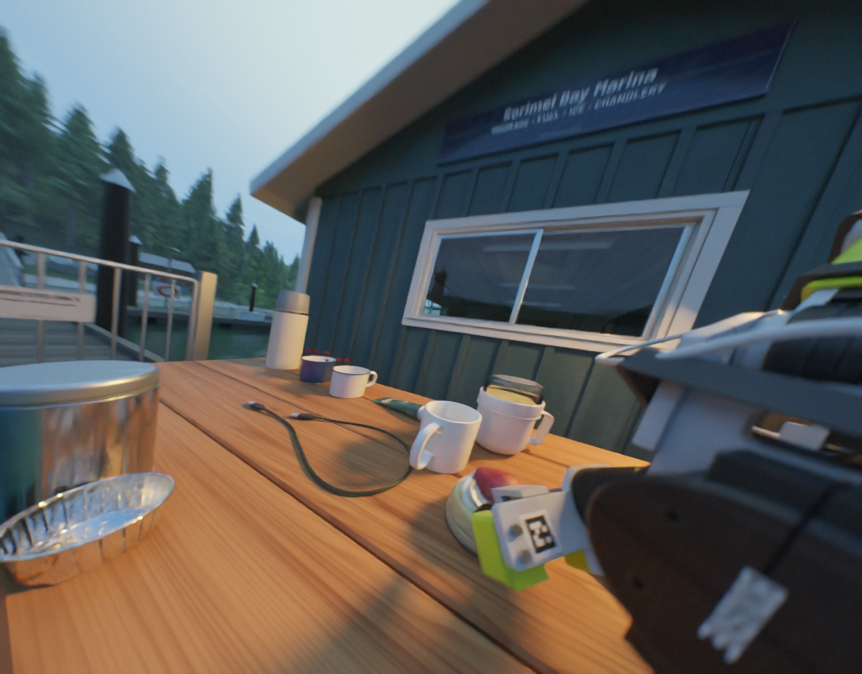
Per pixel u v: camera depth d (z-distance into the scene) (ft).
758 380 0.209
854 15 2.635
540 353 4.198
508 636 0.435
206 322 5.344
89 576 0.433
